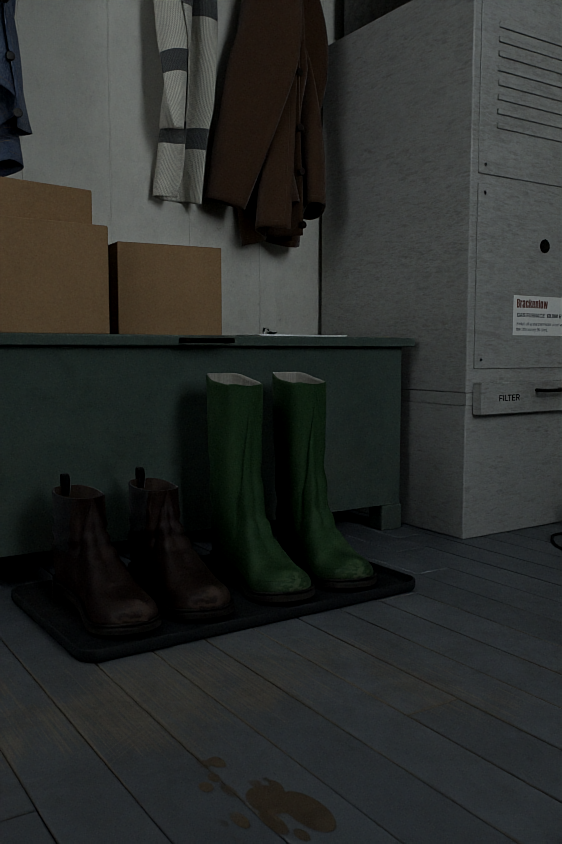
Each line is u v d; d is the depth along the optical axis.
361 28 1.975
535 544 1.732
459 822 0.712
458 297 1.748
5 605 1.317
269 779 0.784
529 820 0.715
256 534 1.402
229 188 1.889
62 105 1.770
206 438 1.591
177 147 1.844
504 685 1.003
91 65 1.798
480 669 1.055
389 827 0.705
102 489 1.480
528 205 1.799
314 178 1.948
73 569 1.275
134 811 0.729
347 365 1.771
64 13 1.757
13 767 0.807
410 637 1.172
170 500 1.345
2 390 1.368
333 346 1.732
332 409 1.757
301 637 1.171
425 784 0.775
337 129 2.075
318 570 1.410
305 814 0.722
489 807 0.736
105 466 1.480
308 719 0.911
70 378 1.431
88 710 0.933
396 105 1.883
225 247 2.020
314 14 2.013
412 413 1.890
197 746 0.849
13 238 1.371
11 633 1.187
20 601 1.289
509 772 0.798
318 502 1.496
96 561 1.243
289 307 2.140
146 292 1.567
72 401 1.436
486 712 0.931
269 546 1.394
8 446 1.380
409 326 1.884
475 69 1.683
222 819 0.717
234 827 0.705
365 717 0.916
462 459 1.762
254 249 2.067
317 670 1.050
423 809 0.732
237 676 1.031
